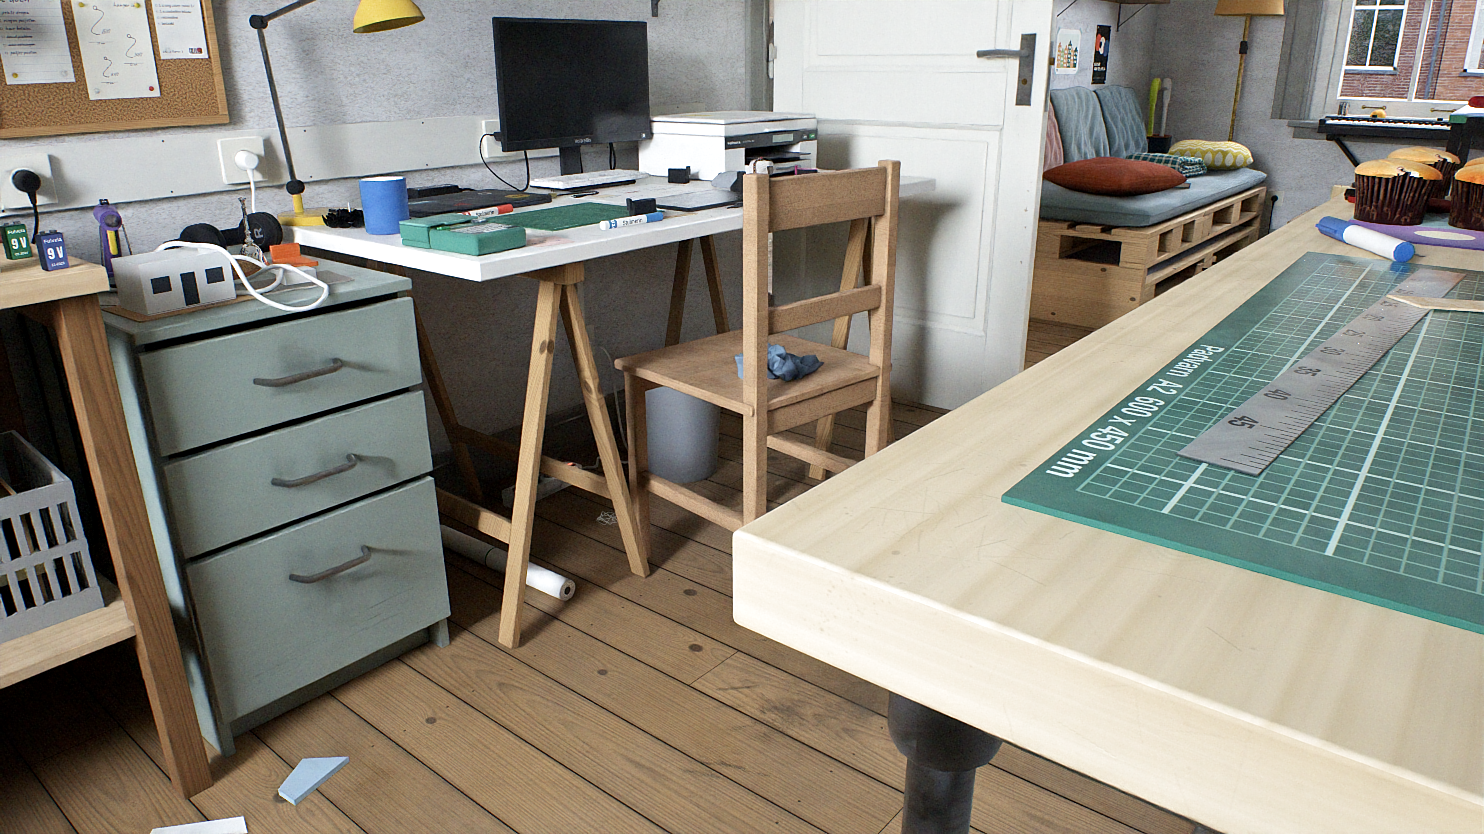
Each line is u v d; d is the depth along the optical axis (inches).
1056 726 10.31
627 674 68.63
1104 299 154.35
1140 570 11.62
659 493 79.67
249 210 75.76
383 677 68.25
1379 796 8.35
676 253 115.02
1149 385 17.87
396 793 57.24
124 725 62.91
